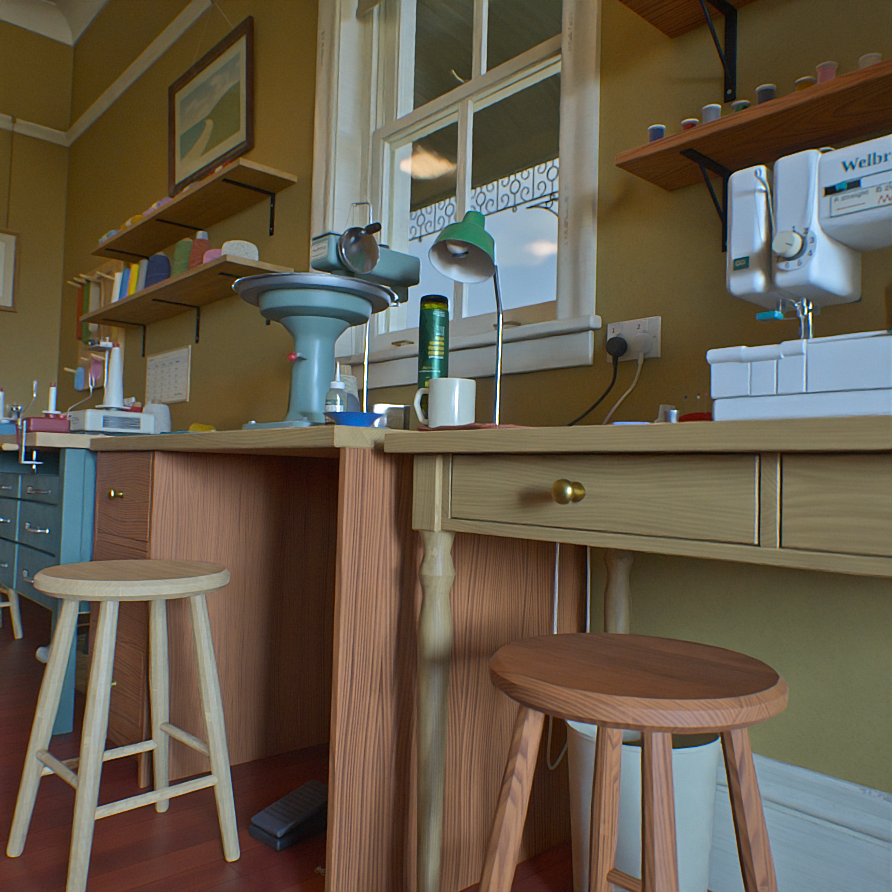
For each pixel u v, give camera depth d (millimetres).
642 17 1381
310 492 1925
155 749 1504
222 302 2818
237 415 2687
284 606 1872
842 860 1141
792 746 1220
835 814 1151
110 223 3789
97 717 1205
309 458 1924
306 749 1893
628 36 1524
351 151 2334
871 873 1111
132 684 1699
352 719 1129
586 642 960
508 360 1706
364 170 2340
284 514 1875
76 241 4193
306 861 1350
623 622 1362
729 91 1350
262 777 1713
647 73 1486
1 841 1390
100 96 3896
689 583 1367
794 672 1224
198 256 2629
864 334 732
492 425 985
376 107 2363
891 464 648
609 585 1376
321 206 2322
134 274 3111
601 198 1554
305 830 1422
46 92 4317
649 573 1429
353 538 1134
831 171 791
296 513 1897
